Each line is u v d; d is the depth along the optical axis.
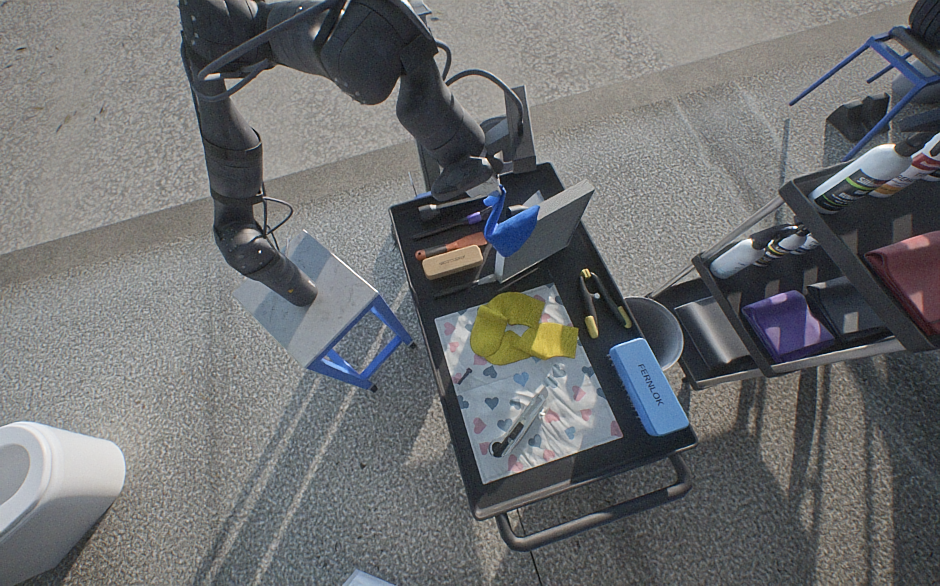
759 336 1.079
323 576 1.340
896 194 0.819
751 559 1.278
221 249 0.730
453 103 0.400
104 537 1.435
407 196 1.974
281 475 1.480
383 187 2.008
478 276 0.808
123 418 1.611
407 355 1.637
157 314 1.797
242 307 1.782
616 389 0.698
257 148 0.599
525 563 1.316
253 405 1.596
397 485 1.439
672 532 1.323
